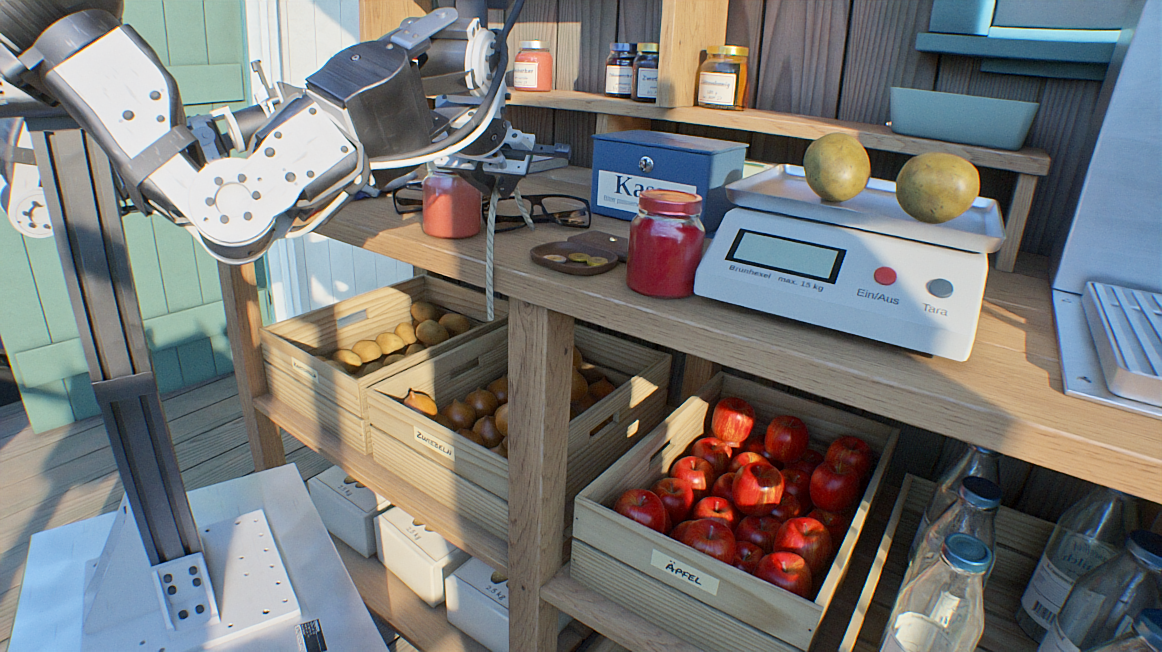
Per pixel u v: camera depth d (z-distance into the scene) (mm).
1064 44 732
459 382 1224
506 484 890
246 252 427
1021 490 976
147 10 1706
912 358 509
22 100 456
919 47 838
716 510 917
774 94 1047
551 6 1263
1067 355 507
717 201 842
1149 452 378
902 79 916
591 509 800
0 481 1588
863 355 513
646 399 1166
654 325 593
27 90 379
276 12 2041
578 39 1248
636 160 854
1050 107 804
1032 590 738
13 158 607
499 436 1120
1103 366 475
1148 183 599
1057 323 578
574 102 1080
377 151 469
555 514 830
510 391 765
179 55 1812
